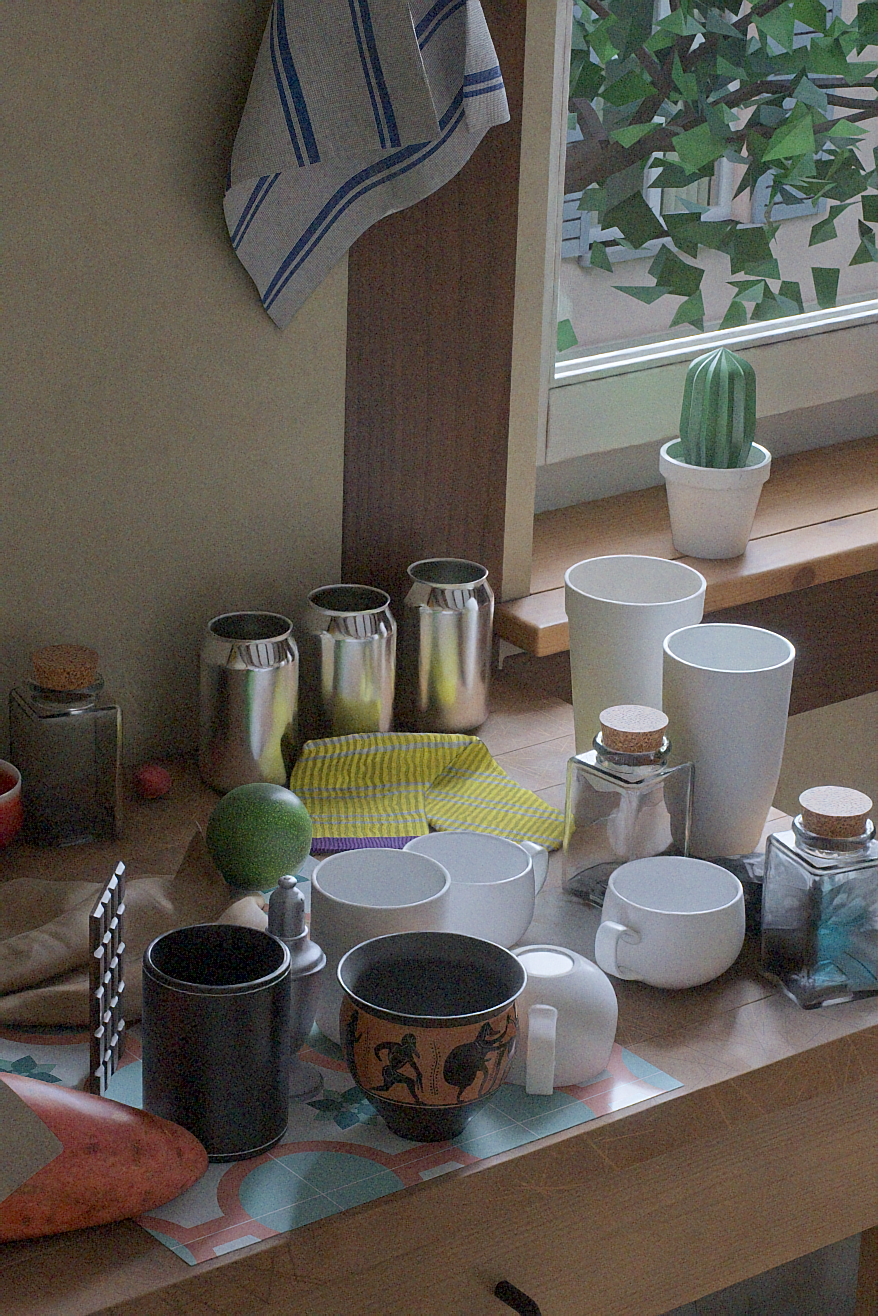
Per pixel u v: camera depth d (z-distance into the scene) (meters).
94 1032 1.873
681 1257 2.014
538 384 2.452
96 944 1.853
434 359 2.382
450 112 2.248
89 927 1.849
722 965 2.029
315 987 1.891
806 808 2.007
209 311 2.252
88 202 2.166
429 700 2.379
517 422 2.451
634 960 2.024
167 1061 1.825
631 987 2.051
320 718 2.325
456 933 1.901
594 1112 1.907
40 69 2.113
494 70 2.231
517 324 2.421
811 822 2.008
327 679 2.312
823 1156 2.067
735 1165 2.018
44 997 1.971
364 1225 1.805
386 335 2.349
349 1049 1.846
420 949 1.899
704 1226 2.018
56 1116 1.741
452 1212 1.843
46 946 2.007
